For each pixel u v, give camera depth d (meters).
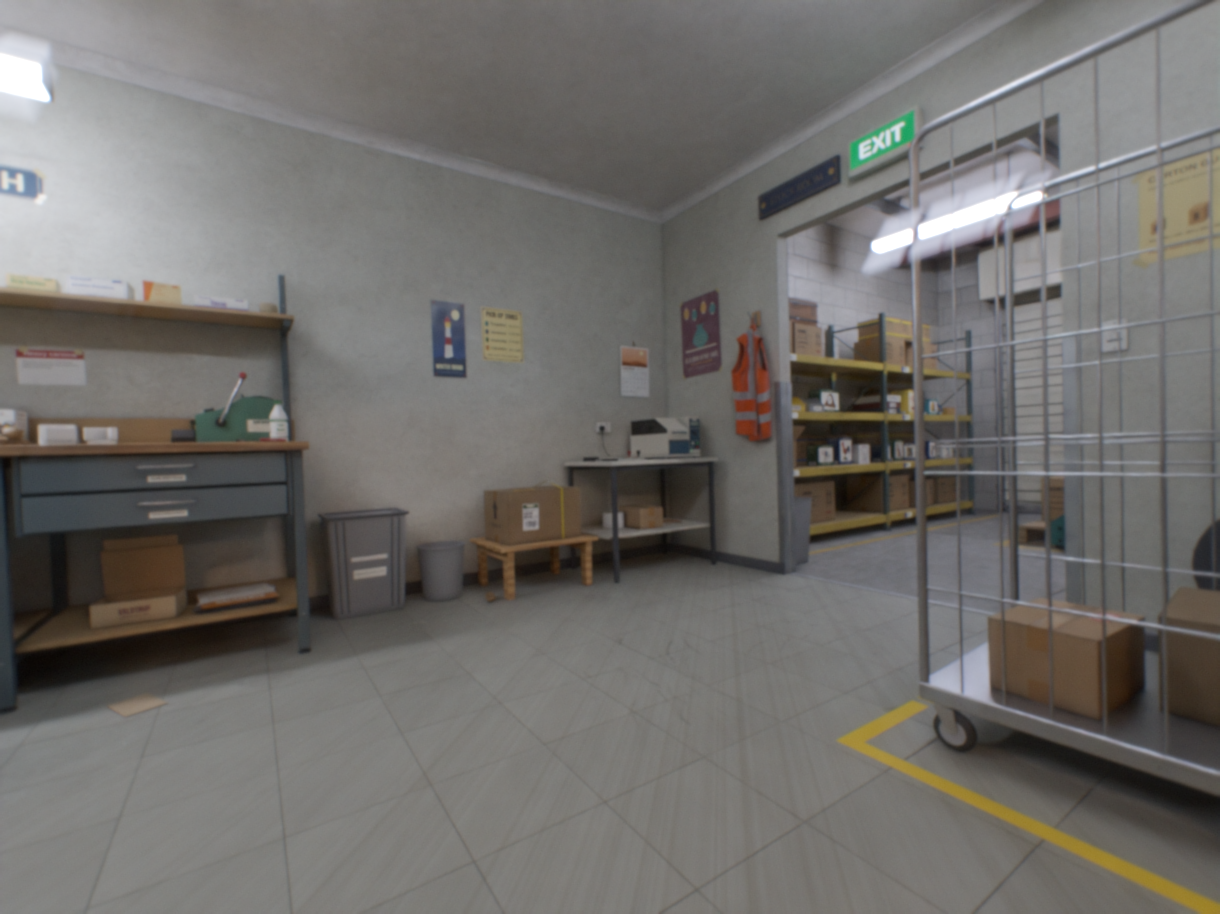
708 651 2.152
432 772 1.384
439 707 1.743
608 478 3.992
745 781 1.306
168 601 2.135
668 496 4.305
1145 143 1.995
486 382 3.480
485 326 3.473
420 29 2.346
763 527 3.534
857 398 5.171
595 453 3.931
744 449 3.645
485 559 3.349
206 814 1.249
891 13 2.342
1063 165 2.193
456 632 2.482
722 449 3.814
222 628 2.659
